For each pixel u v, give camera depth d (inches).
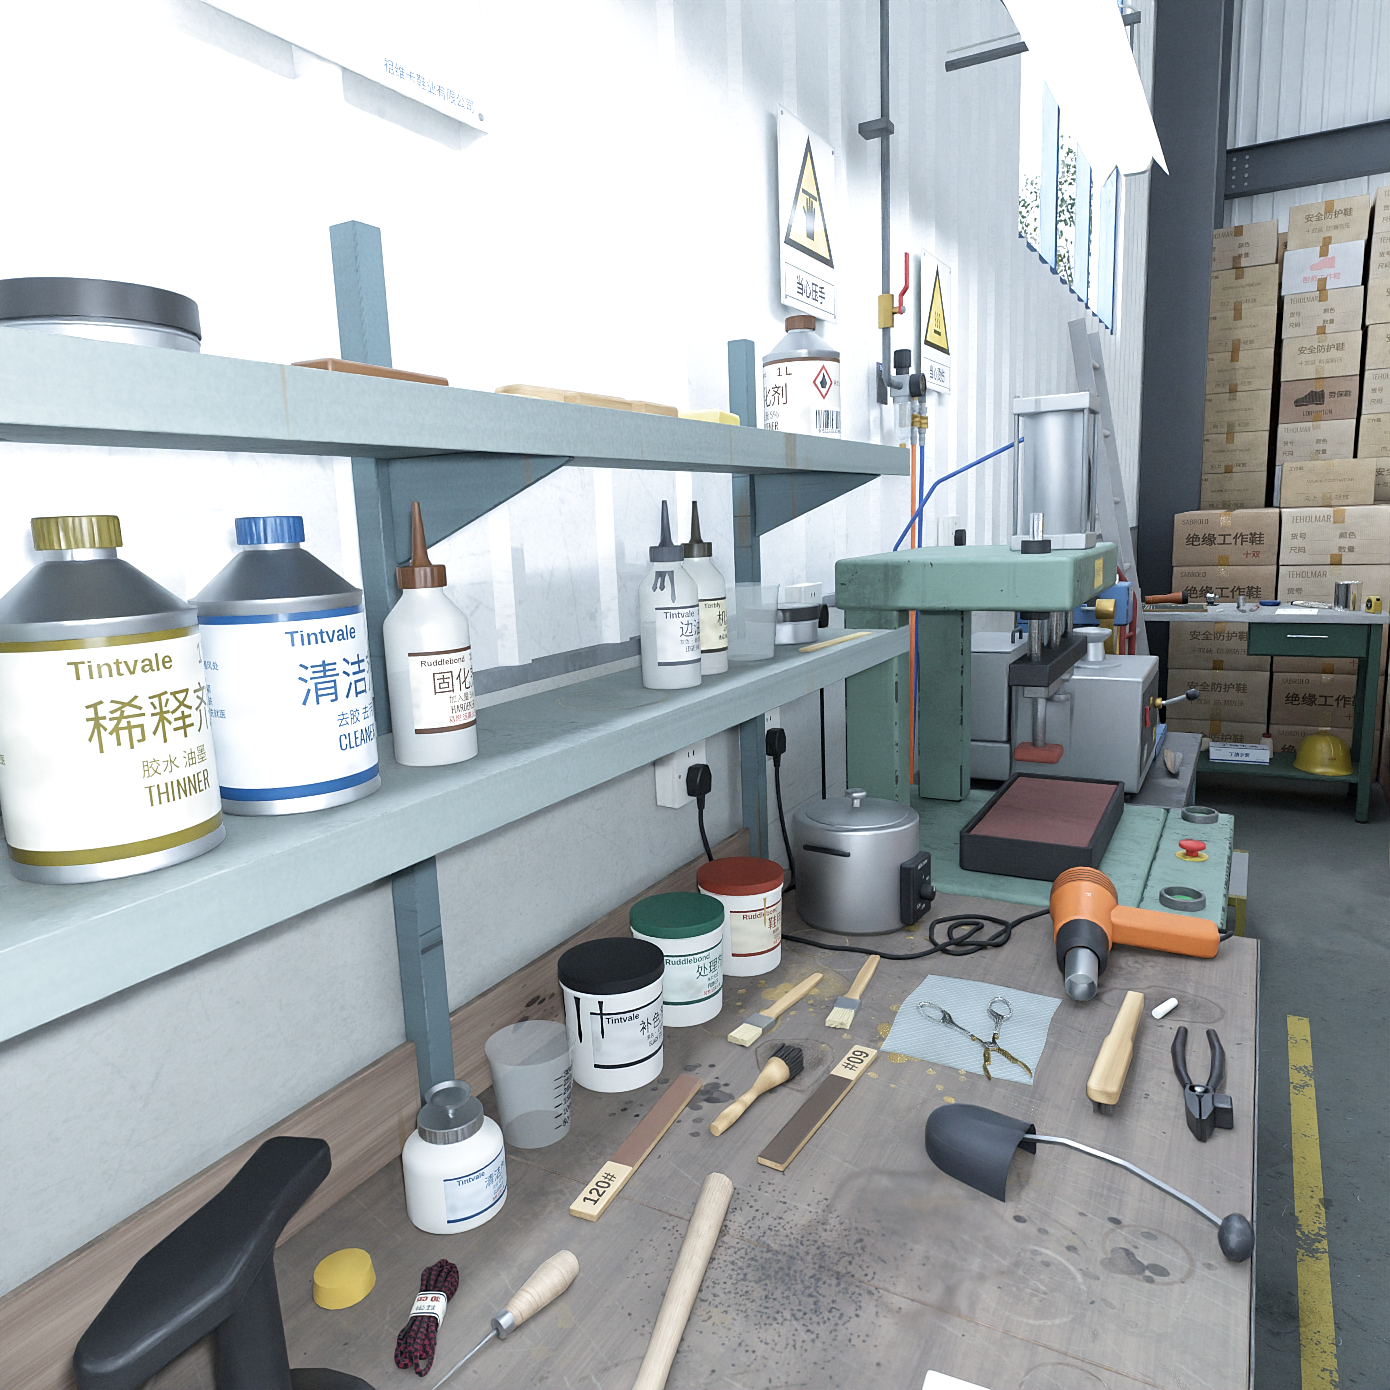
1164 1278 29.37
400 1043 38.01
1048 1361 26.69
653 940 44.31
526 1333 28.31
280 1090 33.32
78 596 19.83
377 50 34.46
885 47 72.35
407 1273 30.78
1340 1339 64.85
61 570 20.15
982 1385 26.04
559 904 46.41
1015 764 82.68
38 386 16.22
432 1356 27.47
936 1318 28.25
